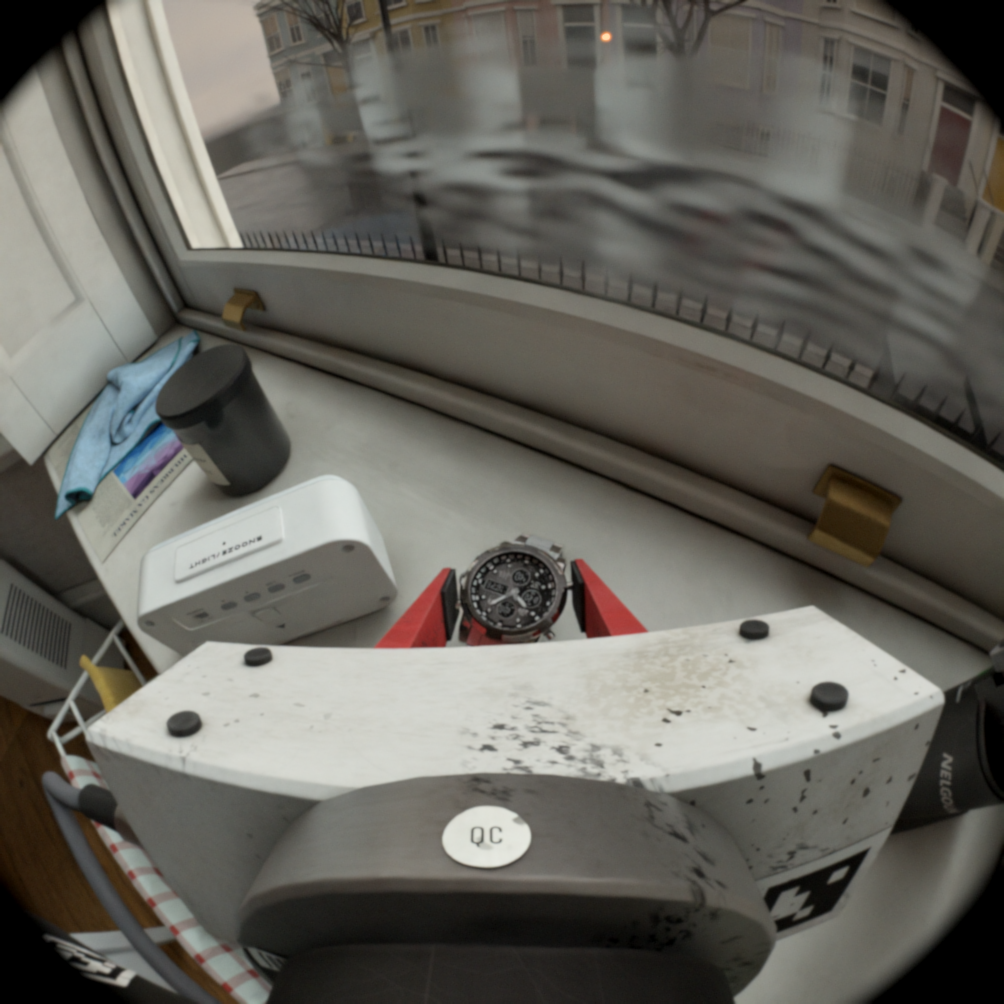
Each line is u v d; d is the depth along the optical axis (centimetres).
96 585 83.1
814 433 19.6
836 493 19.7
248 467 29.5
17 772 68.6
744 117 12.3
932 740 11.8
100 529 31.1
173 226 40.3
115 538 30.3
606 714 5.9
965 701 10.8
